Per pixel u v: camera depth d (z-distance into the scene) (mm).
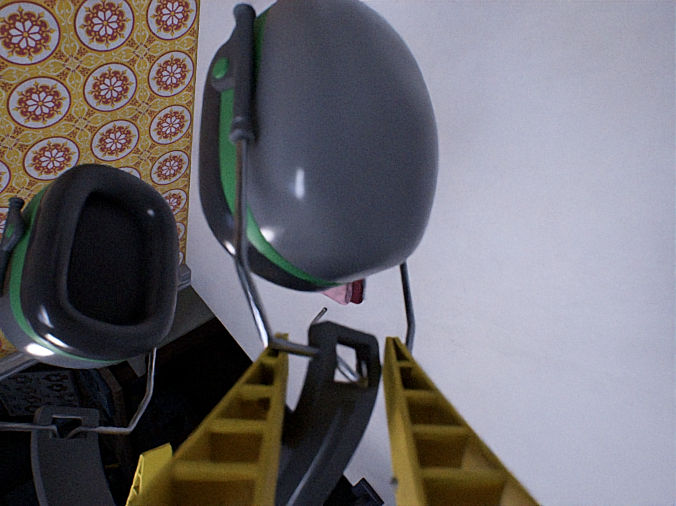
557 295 497
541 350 539
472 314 590
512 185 483
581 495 583
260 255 165
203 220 1020
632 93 379
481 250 542
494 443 656
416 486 103
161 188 950
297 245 158
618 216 424
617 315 460
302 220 150
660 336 440
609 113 396
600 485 557
